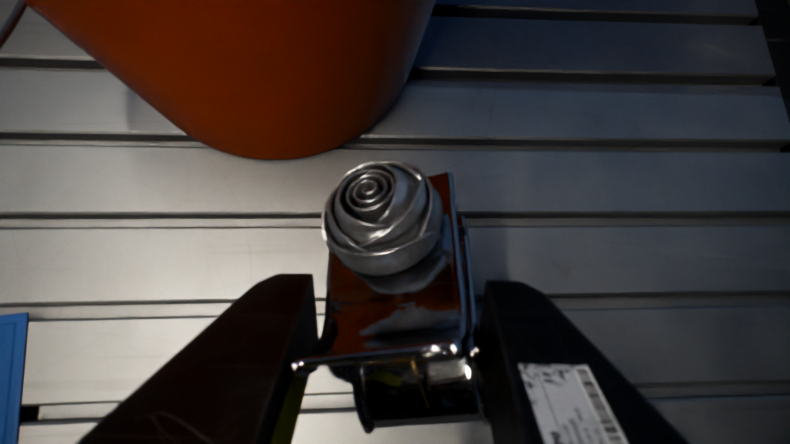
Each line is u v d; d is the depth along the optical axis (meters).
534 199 0.291
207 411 0.085
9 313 0.260
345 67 0.191
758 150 0.328
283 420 0.097
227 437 0.081
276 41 0.155
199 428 0.082
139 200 0.271
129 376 0.244
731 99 0.324
